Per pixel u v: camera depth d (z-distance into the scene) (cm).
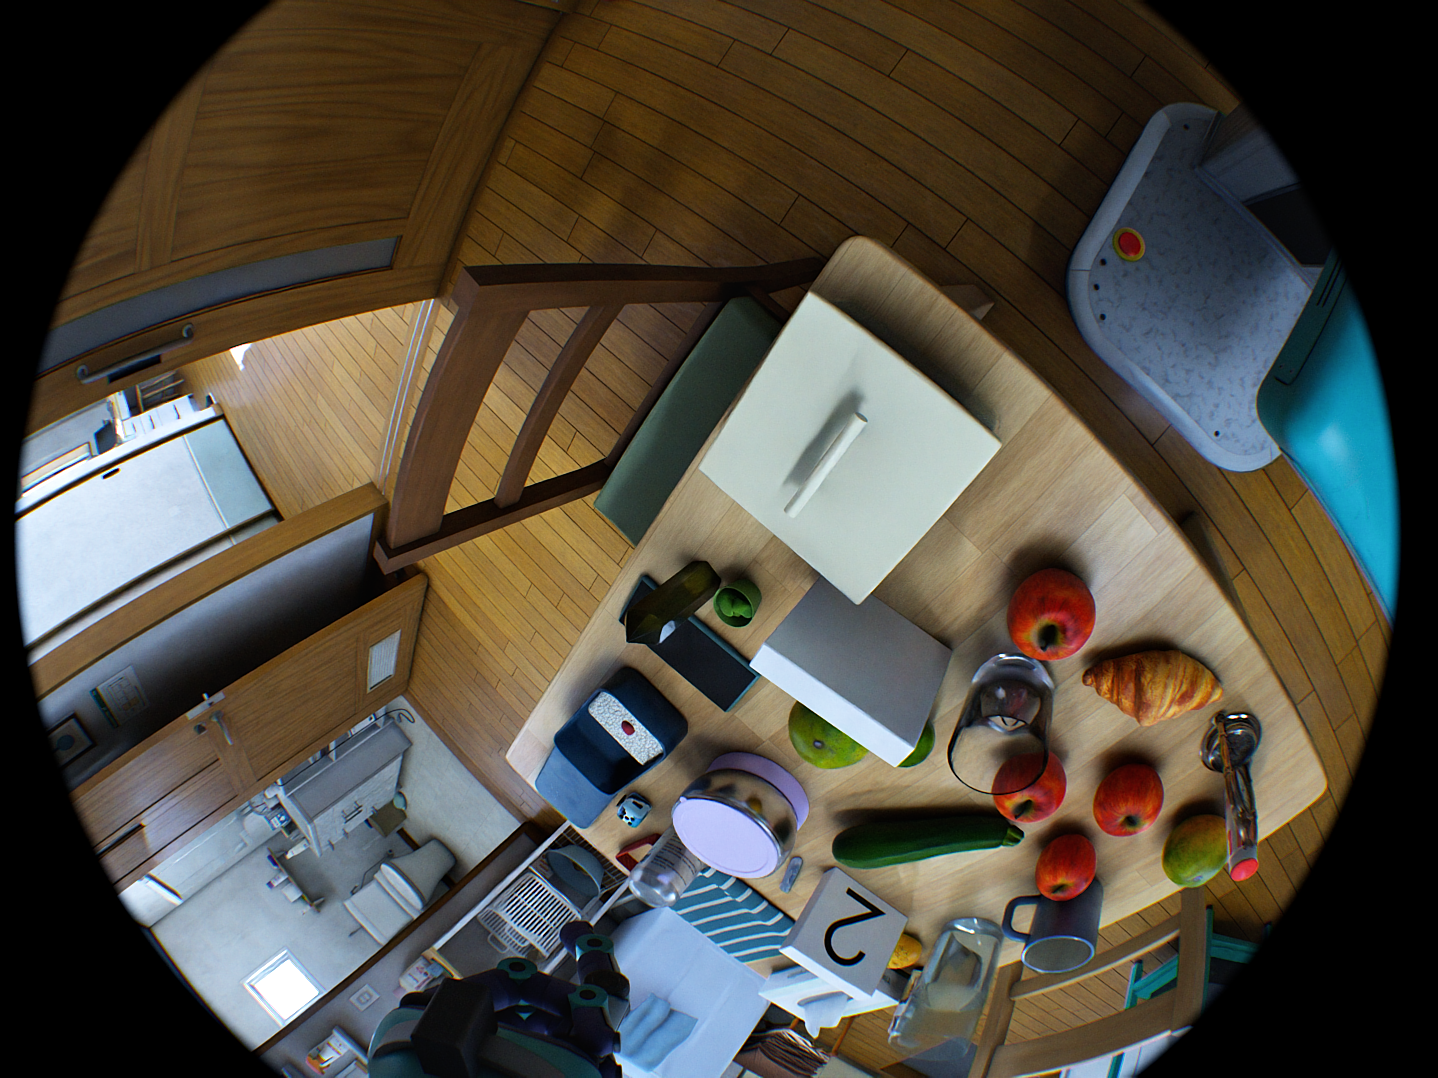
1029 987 71.9
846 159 98.9
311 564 196.1
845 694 41.3
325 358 206.8
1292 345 18.7
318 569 202.0
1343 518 16.9
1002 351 39.1
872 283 41.9
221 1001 204.6
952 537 46.1
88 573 188.4
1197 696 36.2
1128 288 65.1
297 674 174.8
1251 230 50.2
